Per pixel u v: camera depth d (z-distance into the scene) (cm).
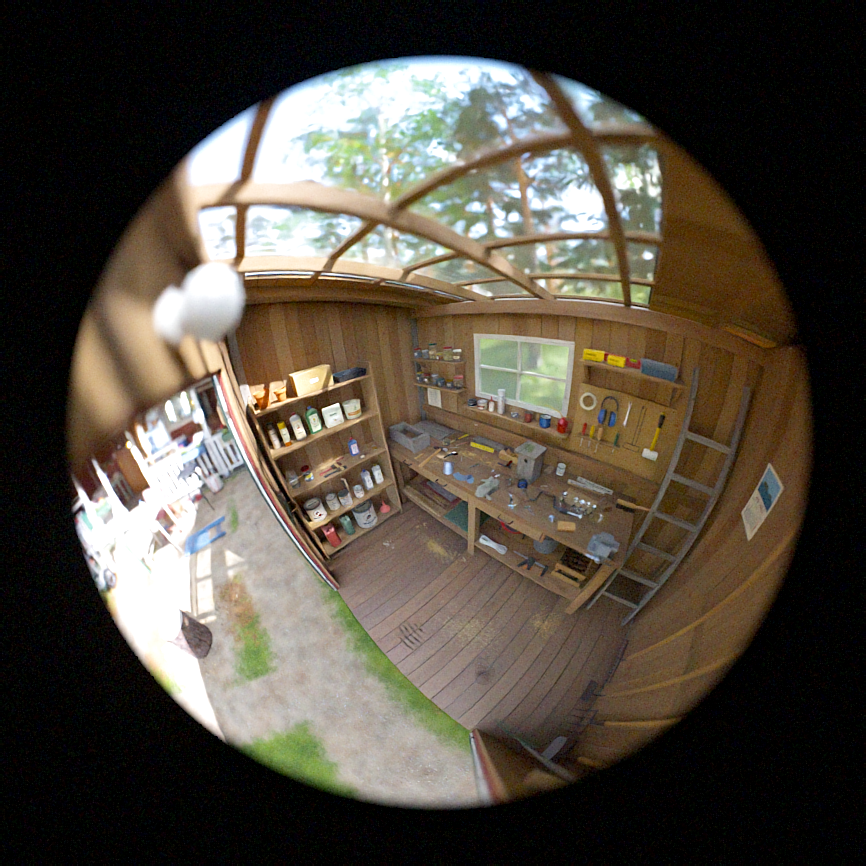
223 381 79.7
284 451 146.5
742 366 46.0
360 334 186.0
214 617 107.1
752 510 32.0
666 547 109.3
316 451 188.2
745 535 31.5
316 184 28.9
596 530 112.1
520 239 63.7
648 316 80.9
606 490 136.9
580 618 124.7
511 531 190.5
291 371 153.5
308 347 157.4
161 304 14.4
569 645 107.4
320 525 181.7
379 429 207.6
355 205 38.4
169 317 16.6
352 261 89.5
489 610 149.3
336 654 113.8
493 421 203.0
